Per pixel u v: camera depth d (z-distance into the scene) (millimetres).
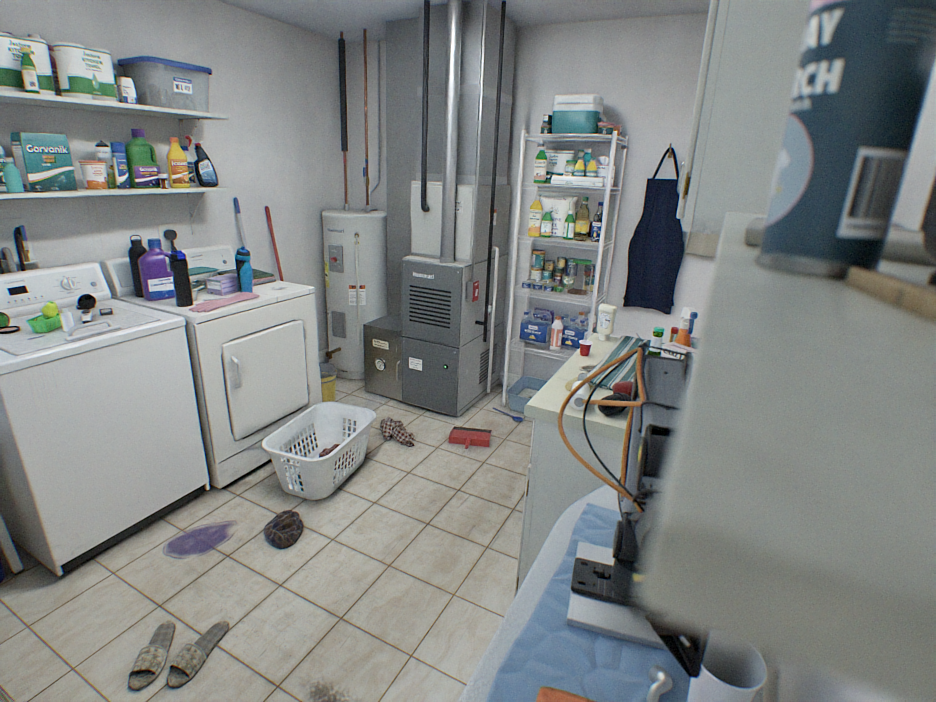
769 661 820
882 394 117
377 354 3477
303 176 3578
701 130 1064
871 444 93
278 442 2509
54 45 1986
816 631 65
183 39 2621
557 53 3022
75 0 2149
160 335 2041
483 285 3251
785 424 100
